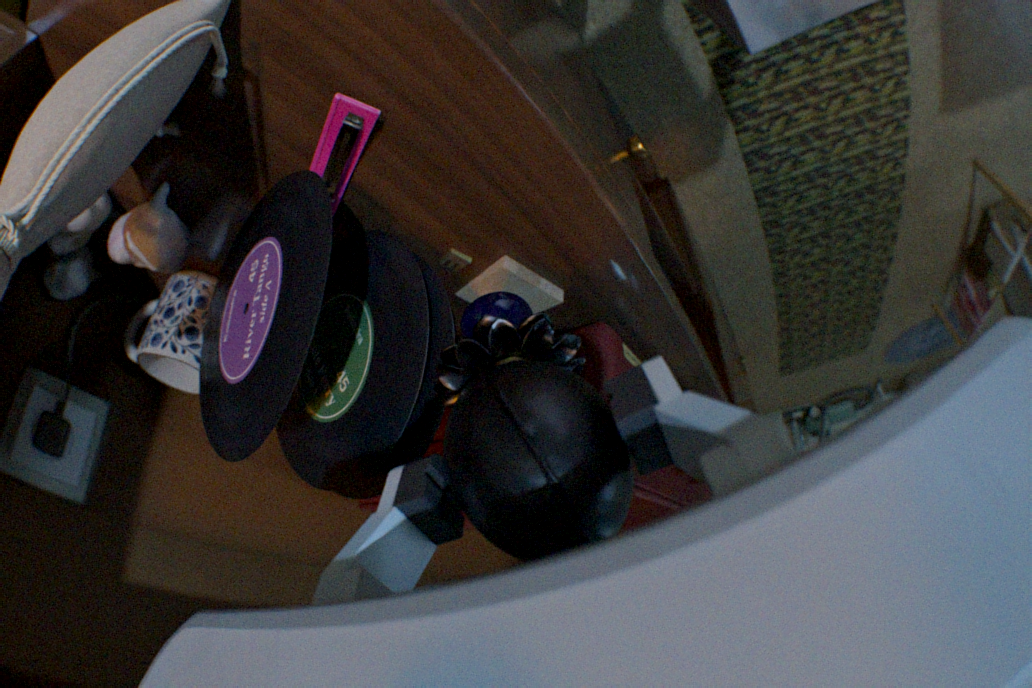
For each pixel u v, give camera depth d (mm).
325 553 503
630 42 744
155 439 379
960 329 1397
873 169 836
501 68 180
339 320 270
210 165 231
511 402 88
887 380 2049
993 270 871
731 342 1147
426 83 188
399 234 291
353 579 79
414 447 235
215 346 248
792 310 1529
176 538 364
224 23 148
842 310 1471
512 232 283
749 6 152
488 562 735
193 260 320
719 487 52
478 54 173
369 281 258
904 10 405
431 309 249
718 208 1138
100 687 228
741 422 58
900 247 1066
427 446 229
